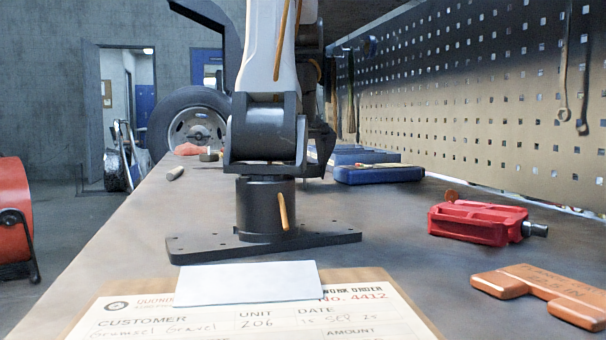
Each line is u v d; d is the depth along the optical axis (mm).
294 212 442
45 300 316
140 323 271
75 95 6988
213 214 589
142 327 265
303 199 690
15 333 268
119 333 258
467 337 260
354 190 770
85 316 280
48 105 6914
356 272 359
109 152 5465
